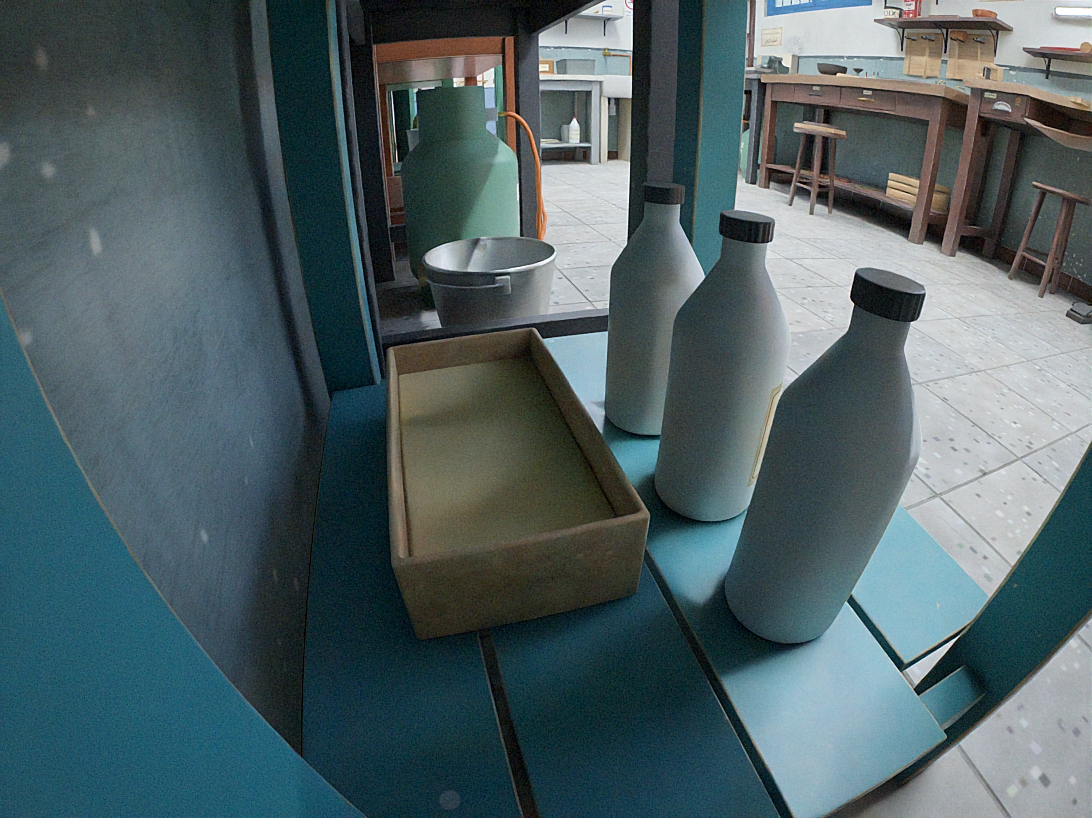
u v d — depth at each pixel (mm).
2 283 123
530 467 407
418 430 451
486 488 387
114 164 198
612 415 536
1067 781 300
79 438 168
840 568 267
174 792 66
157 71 232
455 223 1168
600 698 293
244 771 96
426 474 401
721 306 336
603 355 677
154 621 80
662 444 423
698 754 257
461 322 892
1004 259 2187
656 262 436
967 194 1928
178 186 279
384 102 2284
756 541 301
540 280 879
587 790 243
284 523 451
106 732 55
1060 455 755
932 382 1003
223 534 309
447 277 843
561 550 313
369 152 1323
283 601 400
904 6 2152
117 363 205
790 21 3253
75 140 161
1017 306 1537
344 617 342
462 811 232
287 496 477
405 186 1172
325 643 322
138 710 66
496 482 393
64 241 161
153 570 211
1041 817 282
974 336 1246
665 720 278
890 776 225
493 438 440
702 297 348
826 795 223
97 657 60
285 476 483
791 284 1527
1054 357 1152
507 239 1016
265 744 112
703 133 557
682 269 438
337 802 149
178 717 78
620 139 4578
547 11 1070
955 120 1924
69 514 62
